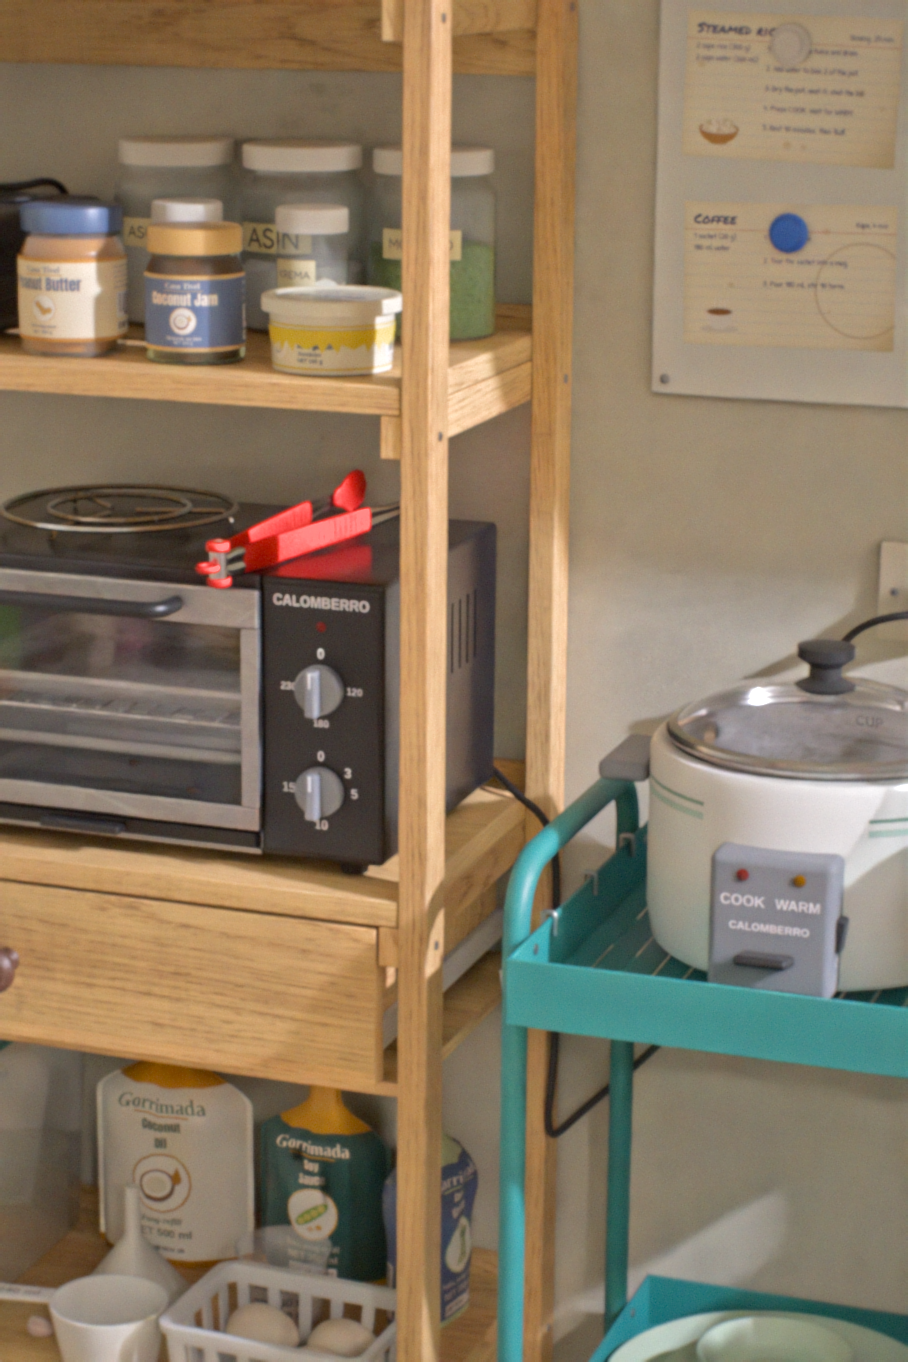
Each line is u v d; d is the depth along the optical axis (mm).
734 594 2161
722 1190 2272
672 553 2169
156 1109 2323
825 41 2037
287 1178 2311
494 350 2059
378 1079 2017
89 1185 2459
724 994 1826
